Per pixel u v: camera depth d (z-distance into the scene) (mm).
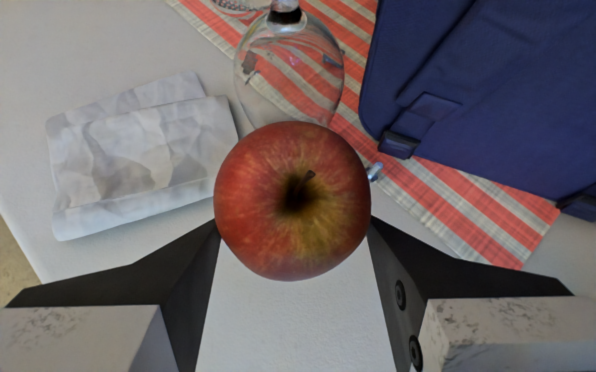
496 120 211
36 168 268
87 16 355
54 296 75
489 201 262
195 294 95
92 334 63
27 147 277
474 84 178
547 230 251
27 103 299
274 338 215
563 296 72
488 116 211
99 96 304
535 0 133
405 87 218
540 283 78
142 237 244
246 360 209
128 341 62
